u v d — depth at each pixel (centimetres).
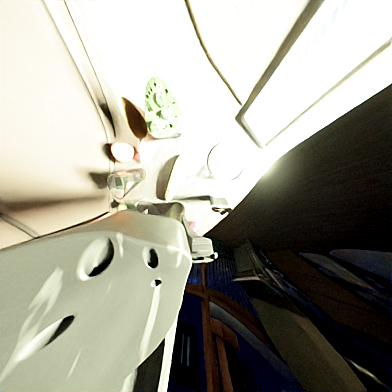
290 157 91.7
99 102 22.1
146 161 30.2
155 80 13.1
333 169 98.2
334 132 84.6
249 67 17.7
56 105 19.7
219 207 26.8
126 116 18.8
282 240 172.4
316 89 19.2
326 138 86.8
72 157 22.7
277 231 159.1
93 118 22.1
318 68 18.4
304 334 89.2
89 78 21.0
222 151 26.6
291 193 113.7
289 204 123.4
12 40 17.8
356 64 18.8
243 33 17.0
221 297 113.3
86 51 20.7
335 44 17.9
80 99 20.7
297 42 16.7
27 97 18.7
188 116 21.4
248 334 110.7
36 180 22.6
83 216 33.5
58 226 31.3
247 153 25.2
